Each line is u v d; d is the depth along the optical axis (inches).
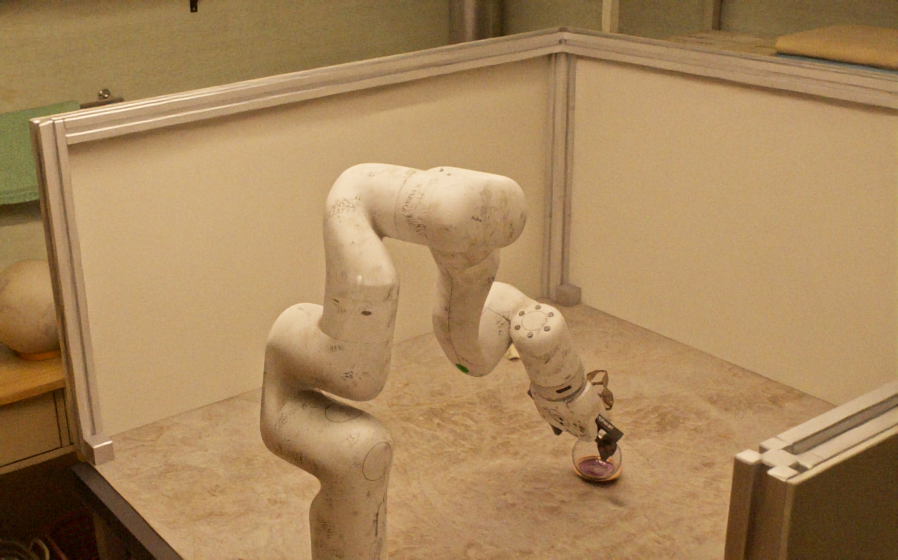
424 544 65.01
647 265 88.72
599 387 81.67
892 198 70.16
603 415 64.95
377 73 80.33
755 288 80.59
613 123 88.09
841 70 70.32
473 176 54.31
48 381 89.92
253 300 81.91
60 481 115.22
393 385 83.73
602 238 92.12
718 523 65.30
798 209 76.04
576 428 65.09
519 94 89.65
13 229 105.03
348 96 81.08
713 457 71.99
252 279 81.33
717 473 70.23
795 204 76.14
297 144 79.99
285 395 54.92
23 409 90.05
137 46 106.28
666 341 88.16
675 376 82.62
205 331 80.50
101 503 71.75
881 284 72.22
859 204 72.16
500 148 90.26
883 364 73.48
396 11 120.81
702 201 82.68
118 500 71.34
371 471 52.27
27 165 100.27
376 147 83.73
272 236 81.15
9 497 112.62
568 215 94.32
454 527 66.41
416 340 90.82
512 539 64.98
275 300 82.95
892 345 72.60
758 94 76.46
